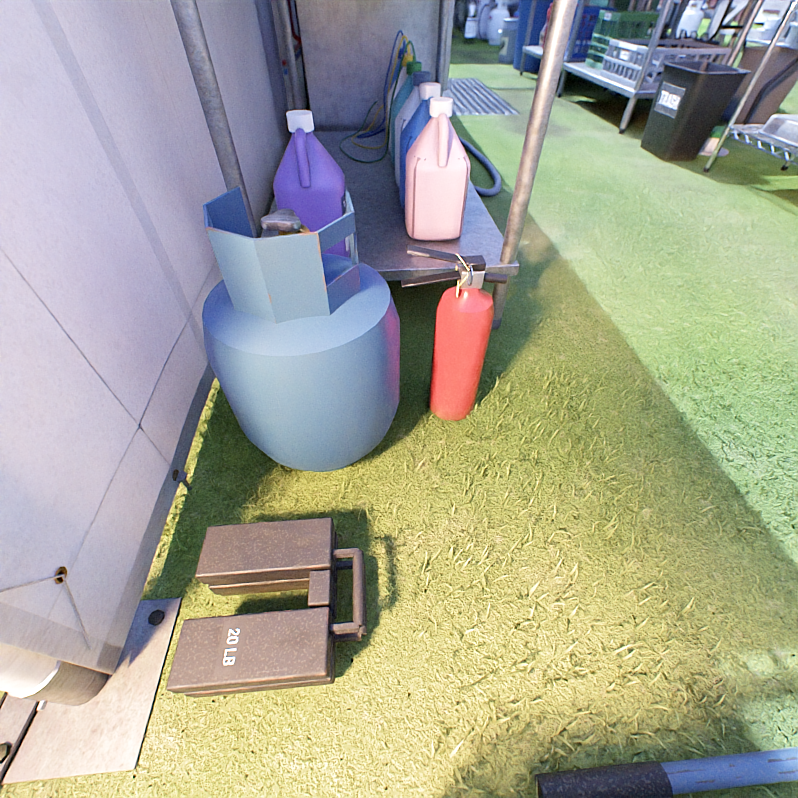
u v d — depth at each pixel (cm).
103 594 51.9
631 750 50.0
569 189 183.3
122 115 62.5
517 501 72.2
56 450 45.9
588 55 297.9
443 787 47.5
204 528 69.7
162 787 47.4
